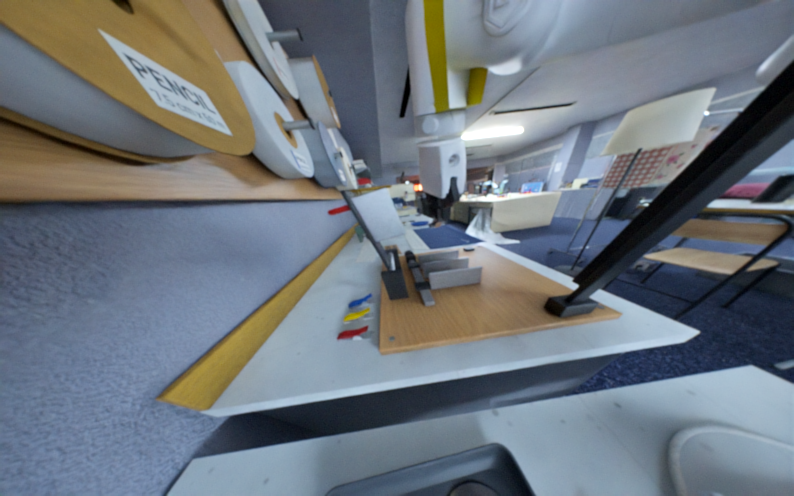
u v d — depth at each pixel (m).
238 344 0.246
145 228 0.199
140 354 0.173
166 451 0.174
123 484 0.147
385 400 0.284
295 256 0.474
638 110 0.990
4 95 0.108
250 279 0.318
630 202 3.290
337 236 0.870
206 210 0.270
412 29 0.175
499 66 0.180
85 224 0.160
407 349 0.233
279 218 0.446
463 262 0.391
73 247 0.151
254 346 0.269
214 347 0.224
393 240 0.872
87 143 0.144
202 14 0.322
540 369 0.274
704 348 0.894
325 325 0.314
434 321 0.269
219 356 0.220
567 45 0.194
